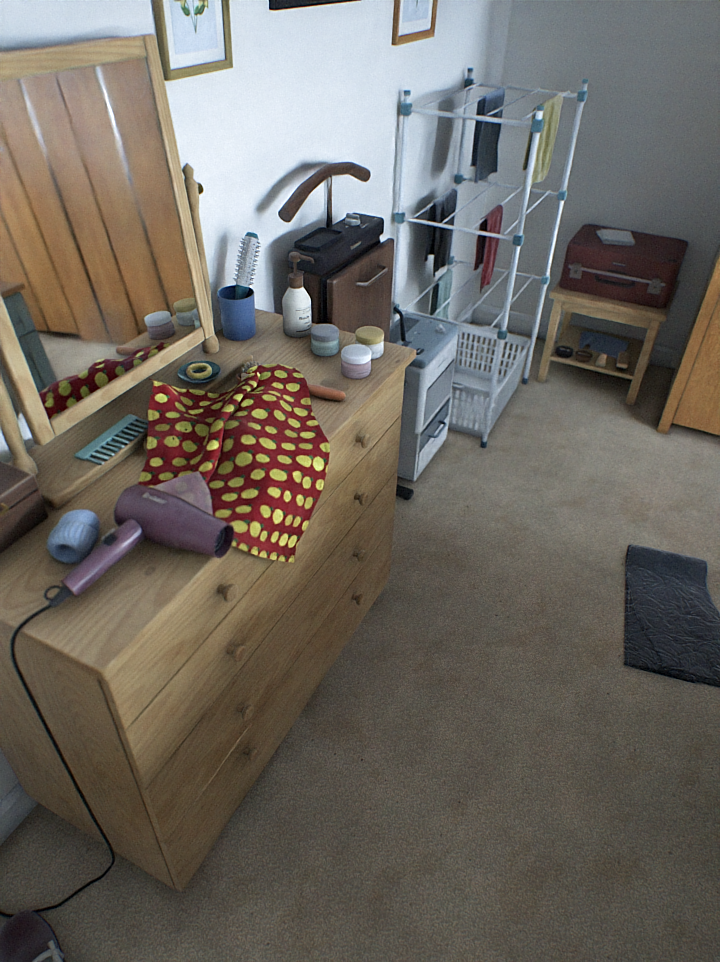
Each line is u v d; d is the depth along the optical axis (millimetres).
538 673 1919
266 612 1341
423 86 2309
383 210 2326
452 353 2481
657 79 2723
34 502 1078
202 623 1125
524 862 1525
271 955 1376
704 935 1420
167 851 1275
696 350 2624
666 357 3299
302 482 1245
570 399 3073
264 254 1773
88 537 1030
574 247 2818
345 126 1938
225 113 1478
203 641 1151
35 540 1075
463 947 1394
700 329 2575
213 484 1192
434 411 2495
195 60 1343
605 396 3100
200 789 1319
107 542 997
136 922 1416
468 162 2929
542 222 3233
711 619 2057
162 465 1230
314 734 1758
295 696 1645
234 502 1155
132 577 1018
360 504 1579
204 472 1193
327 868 1506
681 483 2611
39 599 981
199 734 1241
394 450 1747
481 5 2538
